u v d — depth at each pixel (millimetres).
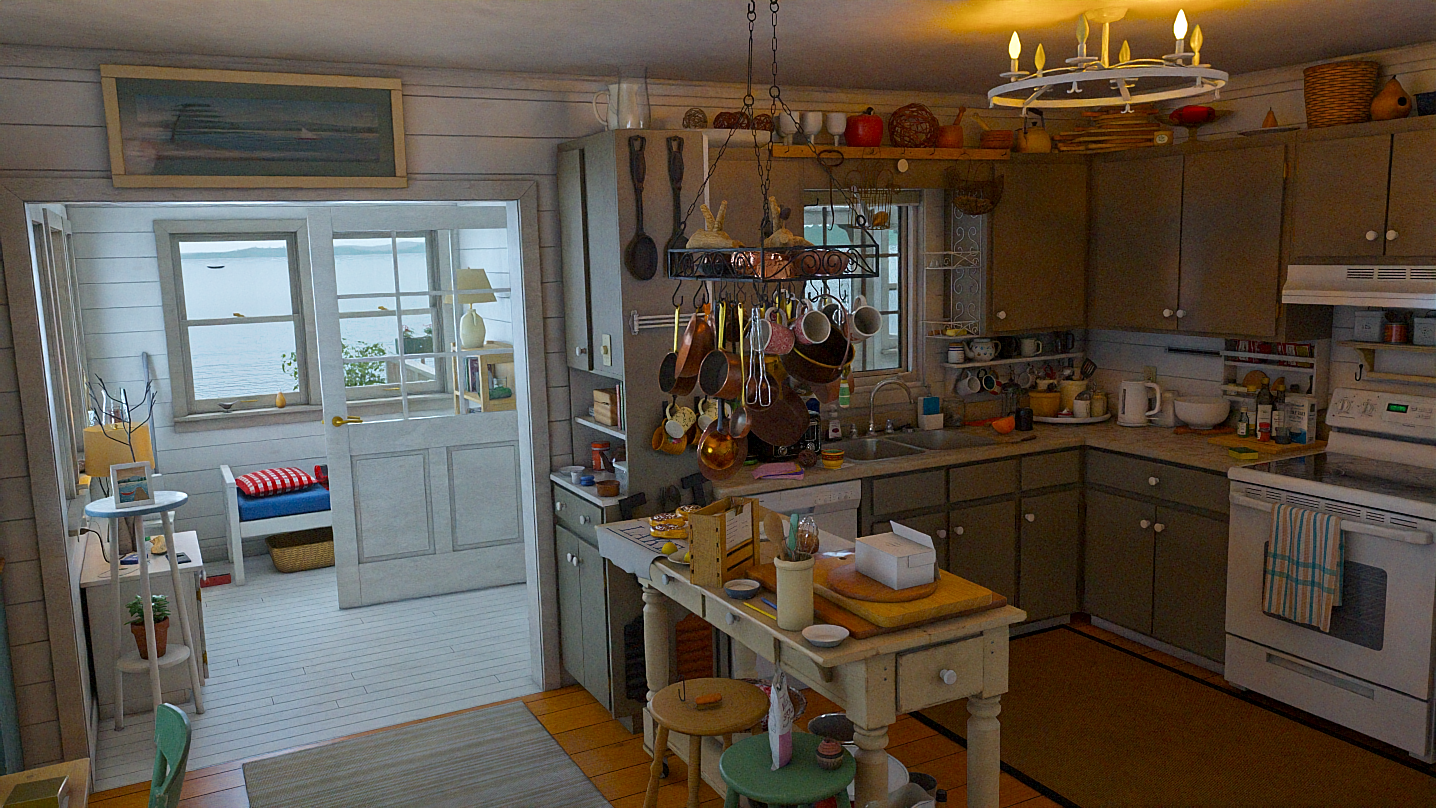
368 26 3241
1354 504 3771
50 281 4173
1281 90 4622
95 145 3549
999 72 4494
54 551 3616
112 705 4369
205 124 3655
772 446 4479
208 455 6480
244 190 3750
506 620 5368
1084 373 5355
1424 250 3868
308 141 3810
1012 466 4731
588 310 4101
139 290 6212
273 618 5500
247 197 3757
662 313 3909
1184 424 5100
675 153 3843
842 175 4535
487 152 4138
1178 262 4773
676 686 2973
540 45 3609
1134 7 3276
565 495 4272
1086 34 3092
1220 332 4620
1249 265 4472
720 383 2953
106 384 6192
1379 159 3976
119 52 3532
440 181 4052
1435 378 4139
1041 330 5155
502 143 4160
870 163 4593
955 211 5104
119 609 4190
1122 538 4777
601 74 4250
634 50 3746
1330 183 4144
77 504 4171
